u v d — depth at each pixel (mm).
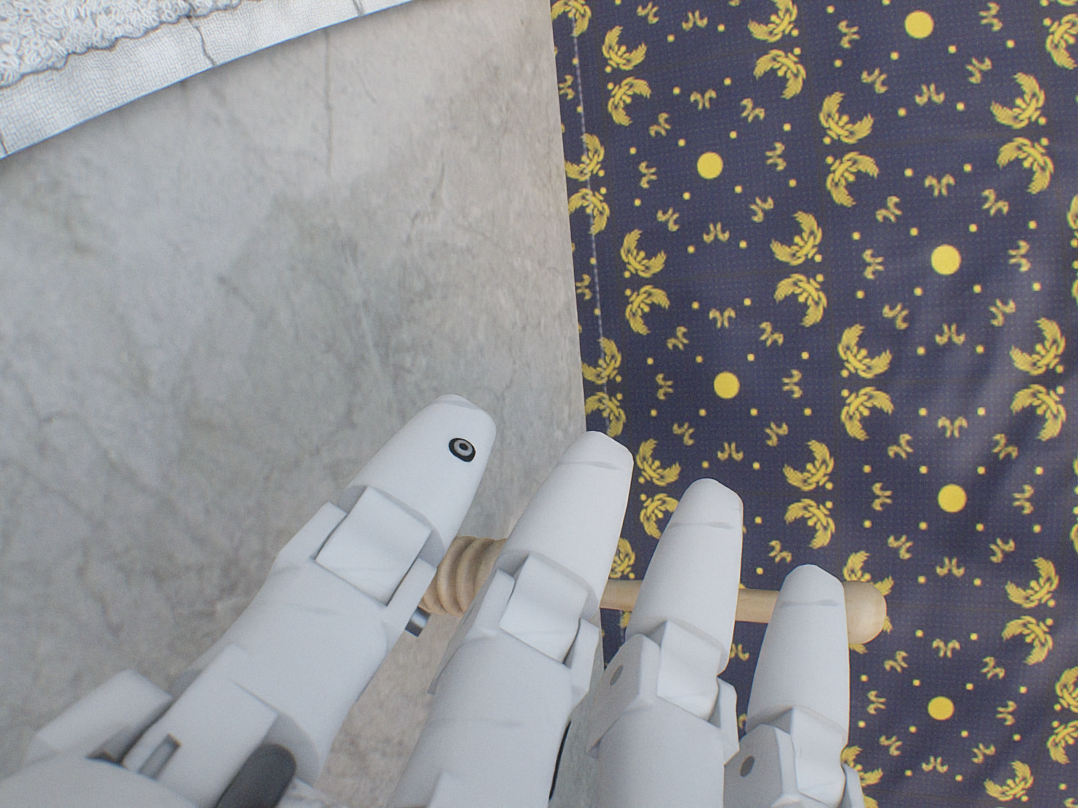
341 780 170
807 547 238
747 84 226
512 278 234
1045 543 200
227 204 148
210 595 143
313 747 57
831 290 223
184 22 127
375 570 81
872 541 227
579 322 268
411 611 77
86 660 120
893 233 211
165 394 136
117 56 116
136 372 131
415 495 90
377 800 180
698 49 232
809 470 234
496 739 67
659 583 106
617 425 266
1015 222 193
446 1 206
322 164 169
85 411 122
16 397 111
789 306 230
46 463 116
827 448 231
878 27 203
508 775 64
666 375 254
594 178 257
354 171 178
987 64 189
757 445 242
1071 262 187
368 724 179
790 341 232
